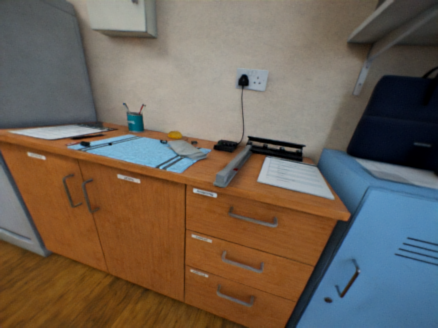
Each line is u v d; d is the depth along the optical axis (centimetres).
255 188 45.6
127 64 90.3
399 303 50.2
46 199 73.3
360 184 44.7
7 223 96.3
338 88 70.6
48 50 78.2
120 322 72.6
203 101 87.2
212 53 77.8
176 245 62.2
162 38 80.9
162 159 56.5
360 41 61.8
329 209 40.2
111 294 82.0
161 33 80.2
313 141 80.8
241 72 76.9
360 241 46.0
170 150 66.5
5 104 69.1
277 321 63.7
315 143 80.9
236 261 57.2
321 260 57.2
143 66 88.4
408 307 49.9
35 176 68.9
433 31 49.5
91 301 78.4
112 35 85.0
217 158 65.3
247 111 83.5
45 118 82.3
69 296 79.3
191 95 87.6
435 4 38.3
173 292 75.1
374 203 41.3
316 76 71.0
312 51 68.3
